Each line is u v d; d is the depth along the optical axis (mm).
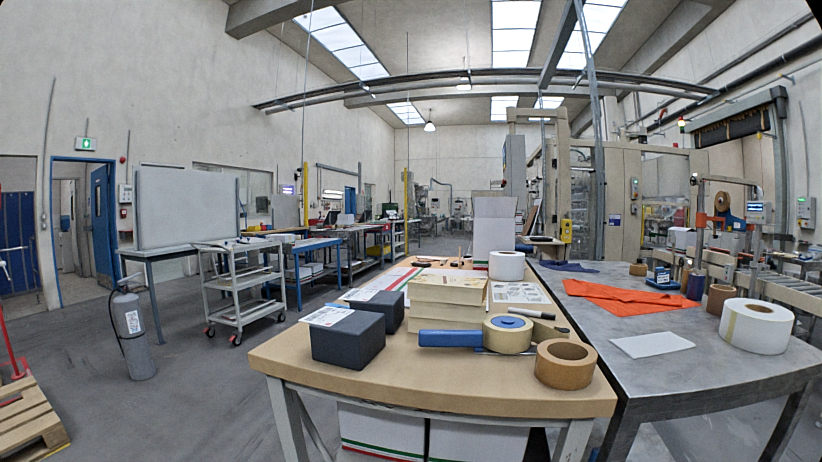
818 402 562
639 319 657
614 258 3209
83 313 2398
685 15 3508
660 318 640
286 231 4102
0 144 1397
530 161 4581
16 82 1398
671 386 352
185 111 4405
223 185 3094
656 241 3590
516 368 500
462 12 5826
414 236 10622
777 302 2173
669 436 996
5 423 481
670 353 455
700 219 1911
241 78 5660
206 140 5011
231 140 5674
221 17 4668
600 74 4269
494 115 13874
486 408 423
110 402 1177
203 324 2662
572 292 953
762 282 1207
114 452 838
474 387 450
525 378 463
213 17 4470
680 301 739
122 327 1442
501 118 14286
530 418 443
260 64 6169
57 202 4682
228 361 1995
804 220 1809
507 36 6706
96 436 877
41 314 2050
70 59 2082
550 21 5699
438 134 16277
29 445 557
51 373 1182
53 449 634
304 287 4340
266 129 6749
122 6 2567
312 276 3695
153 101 3701
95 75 2559
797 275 1990
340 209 10853
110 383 1356
